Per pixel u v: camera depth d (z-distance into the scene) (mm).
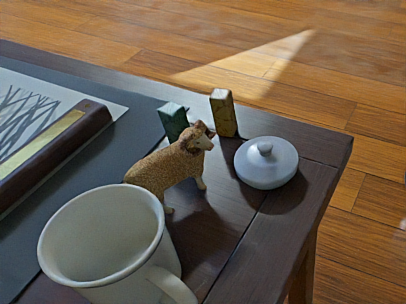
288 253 355
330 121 1627
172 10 2294
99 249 318
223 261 350
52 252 263
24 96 505
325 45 2033
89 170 420
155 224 313
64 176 414
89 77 540
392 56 1963
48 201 391
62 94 507
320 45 2033
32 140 410
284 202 395
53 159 408
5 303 320
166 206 377
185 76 1843
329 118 1640
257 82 1812
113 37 2085
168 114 399
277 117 484
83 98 501
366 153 1501
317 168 426
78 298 327
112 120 472
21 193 386
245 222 378
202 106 498
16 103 495
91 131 443
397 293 1121
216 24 2182
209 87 1785
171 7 2320
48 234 265
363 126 1606
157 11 2285
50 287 333
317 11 2288
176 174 355
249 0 2384
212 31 2129
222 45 2032
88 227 300
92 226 302
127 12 2276
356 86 1792
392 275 1159
